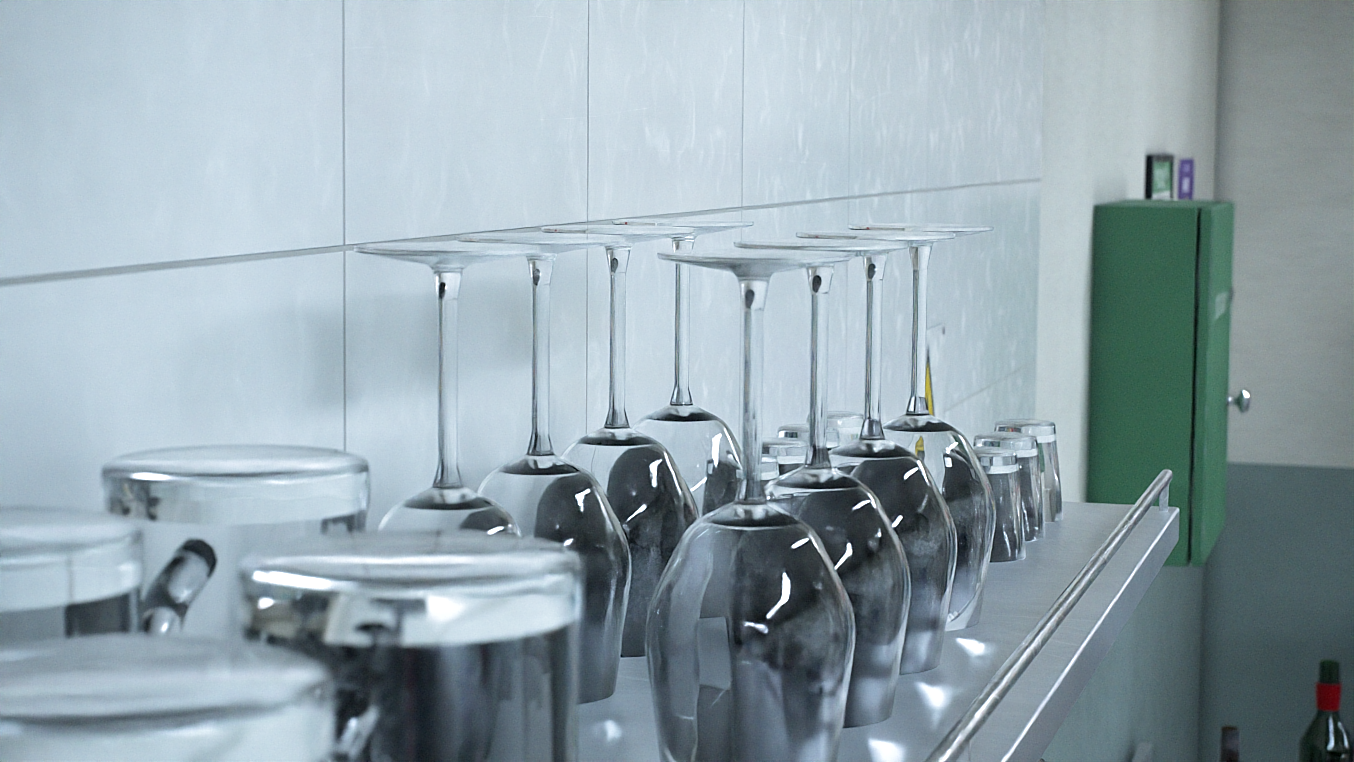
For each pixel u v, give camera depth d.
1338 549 4.998
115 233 0.821
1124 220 3.198
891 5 1.974
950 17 2.216
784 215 1.671
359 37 1.001
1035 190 2.730
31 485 0.777
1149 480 3.219
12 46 0.757
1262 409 5.015
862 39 1.879
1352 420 4.967
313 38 0.960
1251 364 5.013
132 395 0.835
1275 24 4.941
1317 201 4.949
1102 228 3.207
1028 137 2.669
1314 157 4.943
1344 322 4.955
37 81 0.771
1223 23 4.969
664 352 1.419
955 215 2.274
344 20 0.987
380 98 1.023
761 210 1.613
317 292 0.972
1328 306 4.961
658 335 1.406
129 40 0.825
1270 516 5.030
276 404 0.941
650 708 0.994
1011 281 2.595
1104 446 3.231
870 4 1.901
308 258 0.963
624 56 1.329
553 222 1.231
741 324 1.576
